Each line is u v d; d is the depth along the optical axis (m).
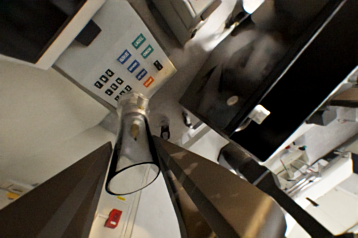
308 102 0.091
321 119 0.441
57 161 0.659
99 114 0.945
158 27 0.273
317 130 2.067
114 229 0.636
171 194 0.053
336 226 1.825
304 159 1.839
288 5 0.100
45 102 0.368
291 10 0.092
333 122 2.082
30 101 0.321
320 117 0.438
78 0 0.145
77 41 0.210
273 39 0.091
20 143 0.436
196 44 0.306
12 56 0.140
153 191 1.091
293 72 0.118
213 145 0.433
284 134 0.094
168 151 0.053
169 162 0.051
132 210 0.786
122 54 0.234
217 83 0.146
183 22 0.216
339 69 0.086
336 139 2.331
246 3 0.187
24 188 0.431
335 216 1.893
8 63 0.216
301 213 0.223
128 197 0.841
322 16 0.063
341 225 1.802
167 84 0.328
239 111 0.080
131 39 0.230
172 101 0.351
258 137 0.112
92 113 0.794
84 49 0.217
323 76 0.092
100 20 0.206
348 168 1.428
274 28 0.099
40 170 0.574
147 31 0.233
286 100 0.108
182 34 0.250
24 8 0.119
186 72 0.327
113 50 0.228
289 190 1.446
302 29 0.070
